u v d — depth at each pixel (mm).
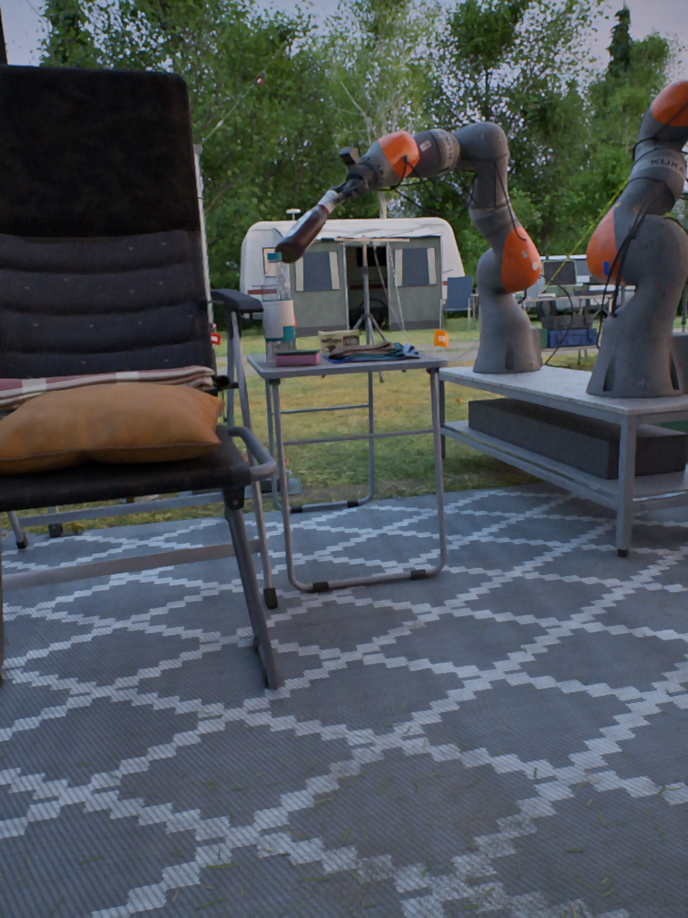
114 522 2116
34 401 1011
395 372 6157
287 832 839
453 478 2465
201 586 1603
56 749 1026
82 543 1953
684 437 1802
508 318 2387
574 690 1110
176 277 1736
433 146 2062
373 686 1148
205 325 1761
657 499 1646
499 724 1030
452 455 2806
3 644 1261
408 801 880
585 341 5618
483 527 1909
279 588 1572
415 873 770
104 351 1703
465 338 10802
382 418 3788
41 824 875
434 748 982
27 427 918
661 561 1610
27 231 1637
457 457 2724
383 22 20926
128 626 1416
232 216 17817
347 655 1257
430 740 1000
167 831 851
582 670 1168
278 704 1111
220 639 1346
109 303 1698
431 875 767
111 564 1409
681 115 1756
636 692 1094
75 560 1820
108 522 2126
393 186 2124
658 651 1215
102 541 1960
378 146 1959
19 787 946
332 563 1706
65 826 869
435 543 1807
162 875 785
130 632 1388
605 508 2025
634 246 1664
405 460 2763
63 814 891
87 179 1646
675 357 1727
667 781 893
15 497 885
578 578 1537
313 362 1531
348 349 1617
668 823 822
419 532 1894
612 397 1737
